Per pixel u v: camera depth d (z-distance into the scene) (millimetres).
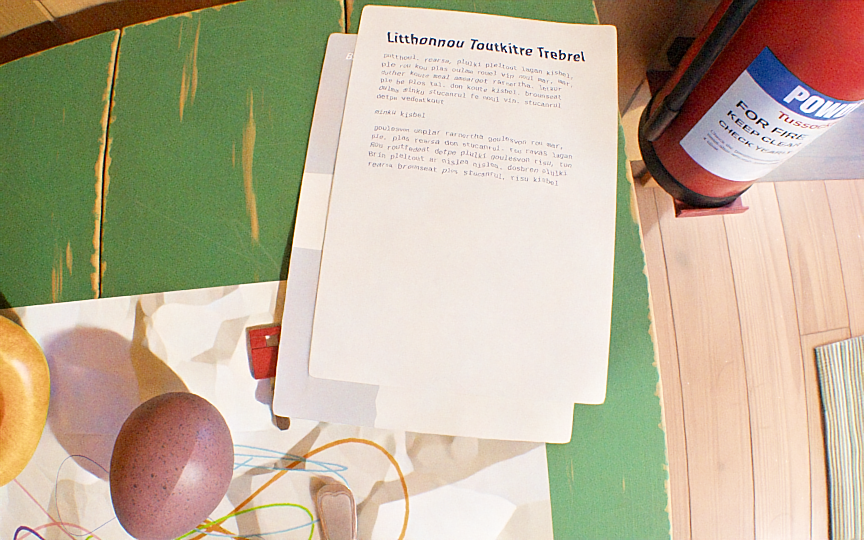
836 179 1145
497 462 309
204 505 262
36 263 323
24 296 319
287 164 334
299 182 333
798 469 1043
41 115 340
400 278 323
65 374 312
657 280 1102
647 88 761
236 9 352
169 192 331
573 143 338
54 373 311
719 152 552
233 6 352
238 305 320
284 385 309
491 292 322
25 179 332
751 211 1129
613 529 304
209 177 333
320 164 334
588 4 356
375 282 322
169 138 336
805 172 1145
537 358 317
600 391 316
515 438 310
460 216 330
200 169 333
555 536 303
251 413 311
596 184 334
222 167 334
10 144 336
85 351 314
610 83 341
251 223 328
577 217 331
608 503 306
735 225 1123
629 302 324
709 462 1046
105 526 297
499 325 319
